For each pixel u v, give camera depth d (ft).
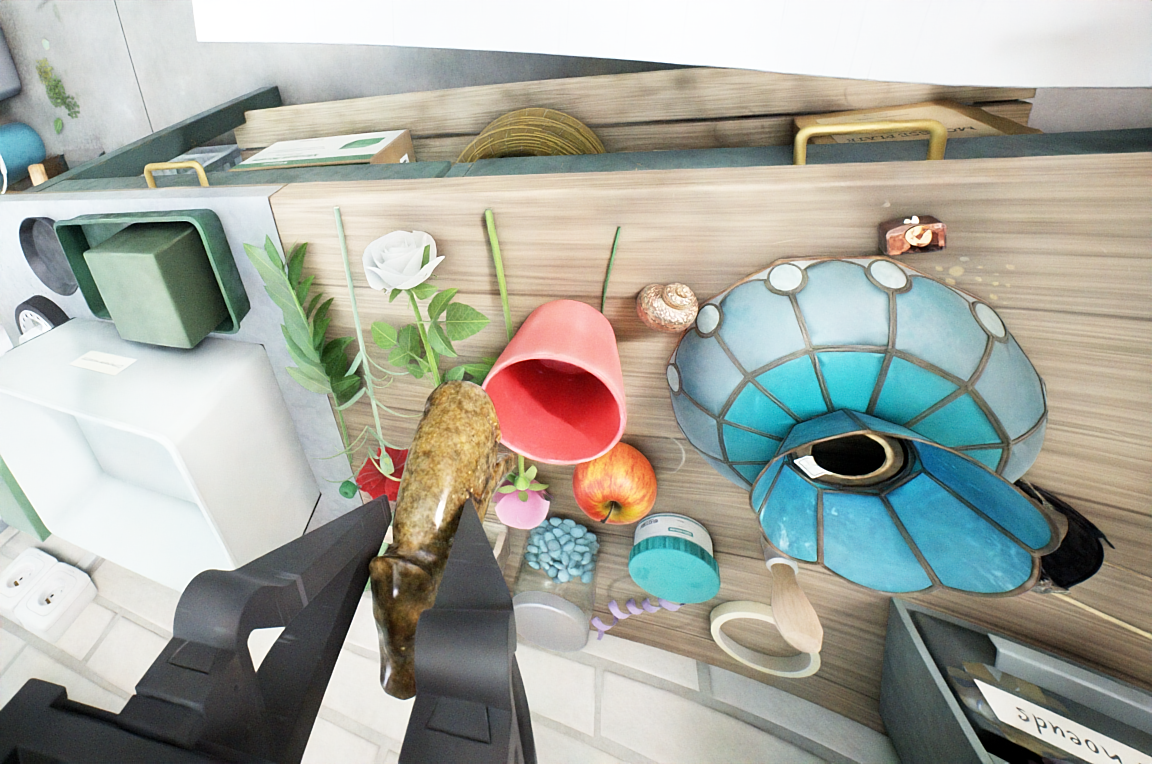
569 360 1.215
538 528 1.831
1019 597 1.335
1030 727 1.252
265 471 1.977
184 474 1.586
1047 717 1.265
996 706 1.277
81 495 2.546
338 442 2.139
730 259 1.300
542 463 1.781
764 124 3.185
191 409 1.703
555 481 1.791
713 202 1.268
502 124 3.585
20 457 2.314
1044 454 1.184
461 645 0.333
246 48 5.081
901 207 1.105
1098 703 1.267
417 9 1.621
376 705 1.992
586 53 1.487
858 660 1.598
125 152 3.565
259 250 1.826
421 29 1.640
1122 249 1.001
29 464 2.346
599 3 1.425
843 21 1.213
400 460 1.966
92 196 2.221
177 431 1.611
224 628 0.387
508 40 1.556
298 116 4.466
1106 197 0.979
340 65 4.782
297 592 0.448
